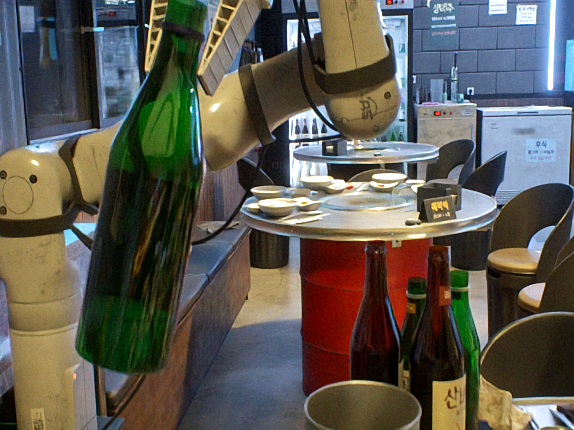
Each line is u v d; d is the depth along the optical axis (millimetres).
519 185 6961
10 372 1322
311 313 2894
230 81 807
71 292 861
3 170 813
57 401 861
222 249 3546
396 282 2747
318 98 845
